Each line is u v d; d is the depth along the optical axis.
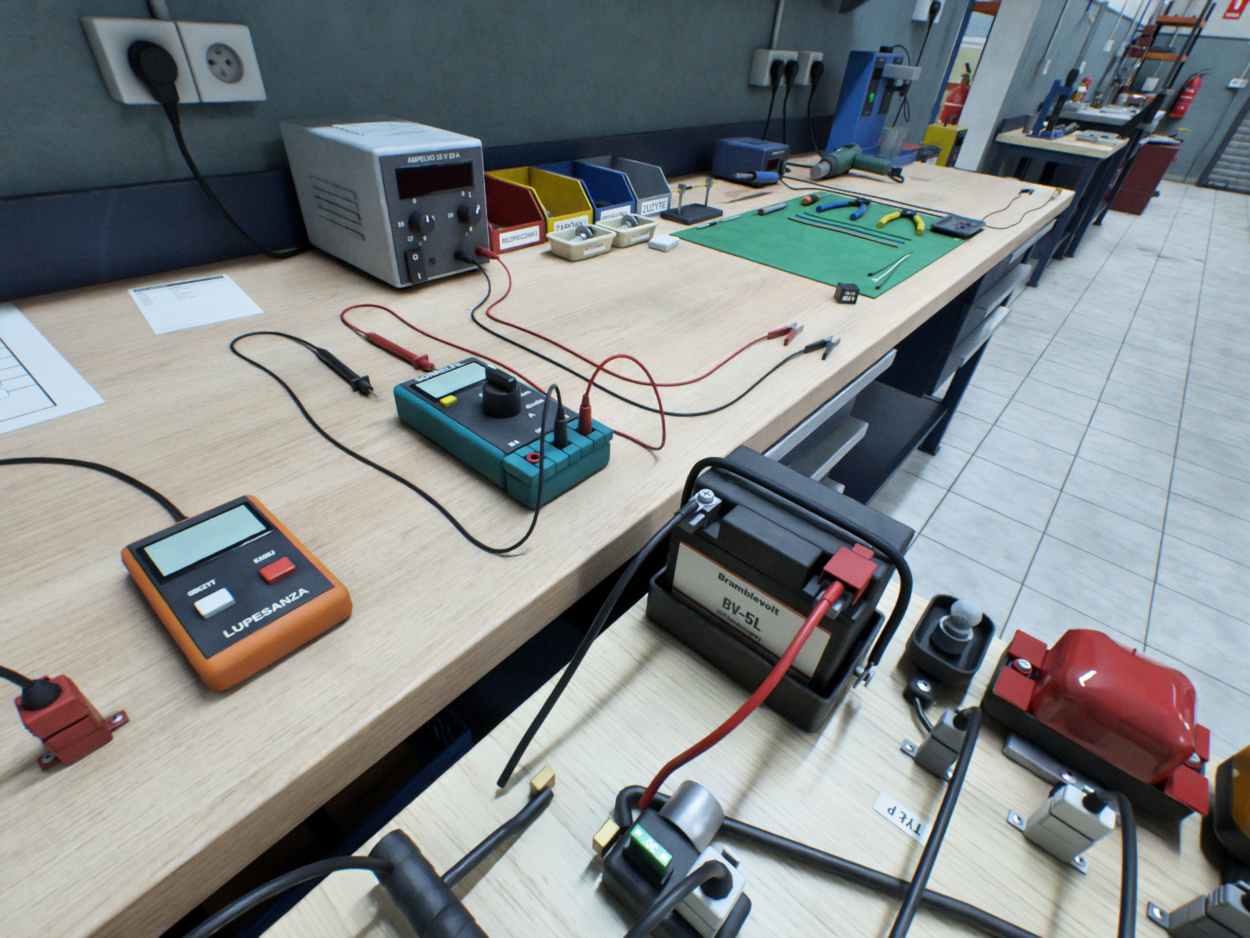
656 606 0.381
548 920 0.261
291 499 0.434
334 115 0.848
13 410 0.495
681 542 0.348
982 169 3.789
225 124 0.758
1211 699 1.425
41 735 0.262
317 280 0.764
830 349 0.691
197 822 0.264
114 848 0.254
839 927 0.267
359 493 0.445
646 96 1.292
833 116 1.900
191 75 0.678
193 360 0.582
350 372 0.565
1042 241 4.007
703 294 0.824
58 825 0.259
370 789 0.818
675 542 0.352
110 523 0.403
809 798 0.311
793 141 1.780
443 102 0.959
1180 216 6.026
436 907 0.235
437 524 0.425
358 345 0.631
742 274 0.903
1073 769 0.326
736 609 0.342
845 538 0.310
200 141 0.746
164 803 0.269
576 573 0.408
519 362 0.627
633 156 1.293
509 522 0.432
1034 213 1.400
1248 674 1.493
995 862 0.293
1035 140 3.510
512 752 0.319
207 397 0.532
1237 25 6.919
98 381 0.540
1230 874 0.289
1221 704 1.416
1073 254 4.562
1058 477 2.130
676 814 0.274
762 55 1.495
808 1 1.585
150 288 0.706
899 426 1.943
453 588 0.379
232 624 0.315
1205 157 7.533
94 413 0.501
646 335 0.704
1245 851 0.284
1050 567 1.752
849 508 0.332
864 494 1.639
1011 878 0.288
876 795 0.315
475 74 0.978
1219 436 2.455
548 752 0.320
